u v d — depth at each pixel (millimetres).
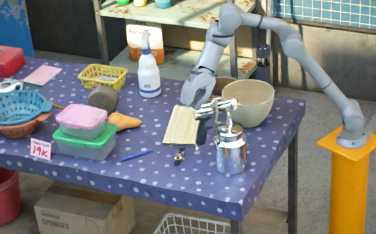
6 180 3291
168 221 3352
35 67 3438
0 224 3393
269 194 3842
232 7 2595
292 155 3155
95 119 2794
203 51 2635
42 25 5155
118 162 2811
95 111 2838
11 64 3381
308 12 4289
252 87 2986
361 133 2859
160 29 4543
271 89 2927
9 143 2961
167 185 2681
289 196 3264
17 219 3432
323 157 4056
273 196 3827
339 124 4292
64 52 5195
